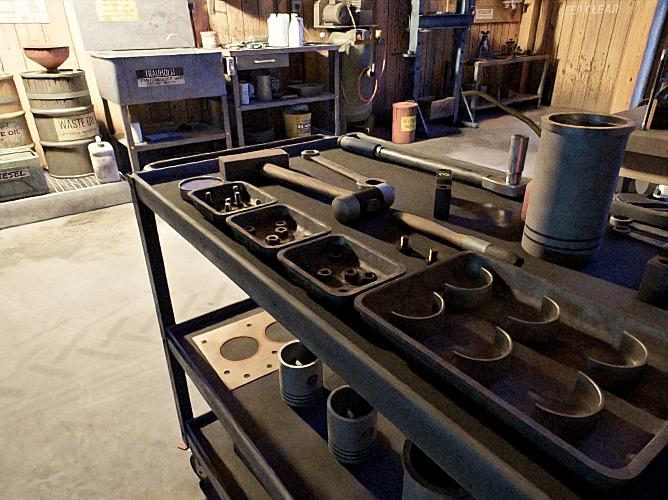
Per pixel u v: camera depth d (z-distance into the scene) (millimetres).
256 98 3756
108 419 1463
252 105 3599
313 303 515
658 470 325
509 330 447
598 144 521
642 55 5050
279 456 761
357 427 713
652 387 390
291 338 1037
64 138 3041
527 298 507
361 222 715
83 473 1294
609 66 5486
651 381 396
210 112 3974
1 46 3077
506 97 5802
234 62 3401
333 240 611
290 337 1040
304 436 796
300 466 744
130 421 1454
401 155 964
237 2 3846
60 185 3049
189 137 3380
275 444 782
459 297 493
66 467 1313
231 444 1133
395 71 5065
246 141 3810
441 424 342
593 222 563
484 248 587
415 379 406
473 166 919
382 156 1004
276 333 1054
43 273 2304
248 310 1138
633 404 373
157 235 973
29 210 2840
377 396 399
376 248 635
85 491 1246
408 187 857
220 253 614
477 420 365
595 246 583
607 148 523
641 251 616
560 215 565
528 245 613
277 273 576
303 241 601
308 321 464
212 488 1244
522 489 296
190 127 3635
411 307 498
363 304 469
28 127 3013
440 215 721
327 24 4092
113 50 3447
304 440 788
